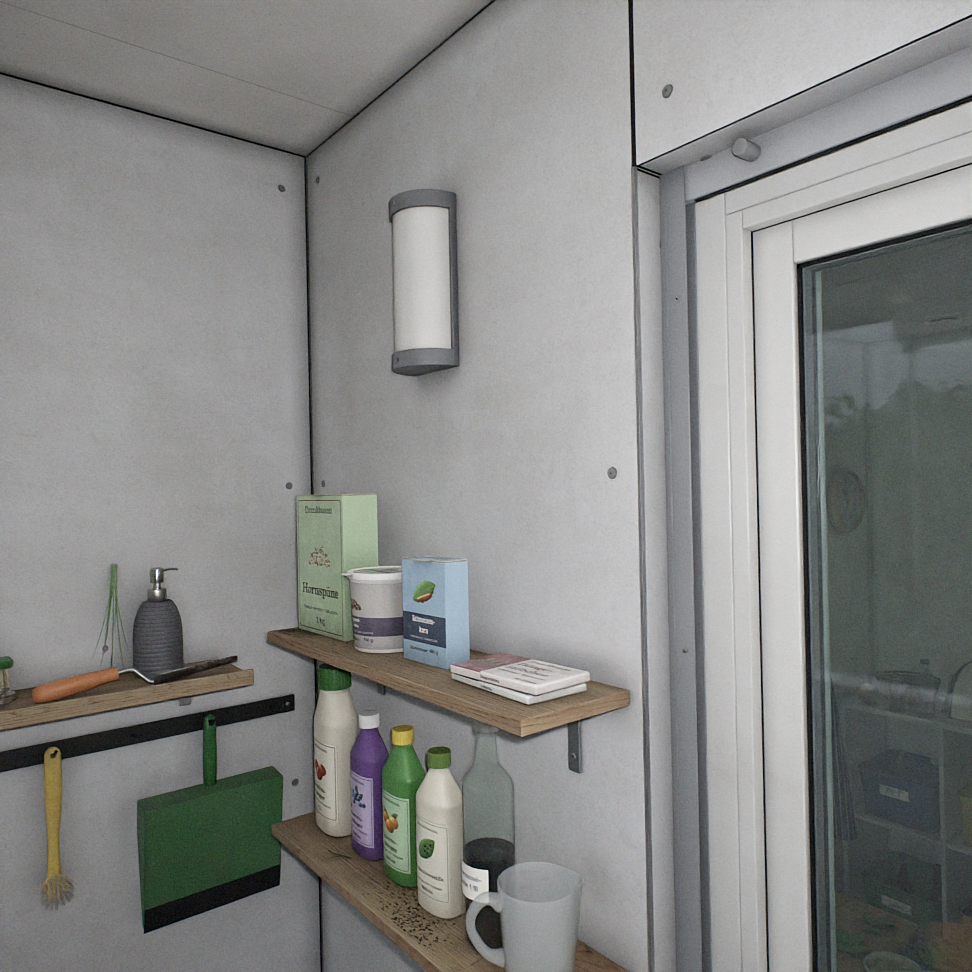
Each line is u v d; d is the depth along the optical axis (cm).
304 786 150.1
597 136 89.7
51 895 118.2
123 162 131.1
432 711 119.2
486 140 106.3
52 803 119.6
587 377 91.5
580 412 92.5
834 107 72.1
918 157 71.0
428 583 100.9
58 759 120.3
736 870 87.6
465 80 110.0
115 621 129.1
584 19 91.1
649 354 86.5
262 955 144.2
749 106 73.8
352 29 110.9
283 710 147.1
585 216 91.4
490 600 107.1
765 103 72.4
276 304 148.0
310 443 152.1
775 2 71.5
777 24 71.3
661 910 86.3
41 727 122.1
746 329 86.1
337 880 109.1
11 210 120.6
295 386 150.2
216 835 133.4
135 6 104.6
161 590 127.8
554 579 96.6
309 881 150.4
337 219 142.1
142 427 132.3
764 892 86.6
